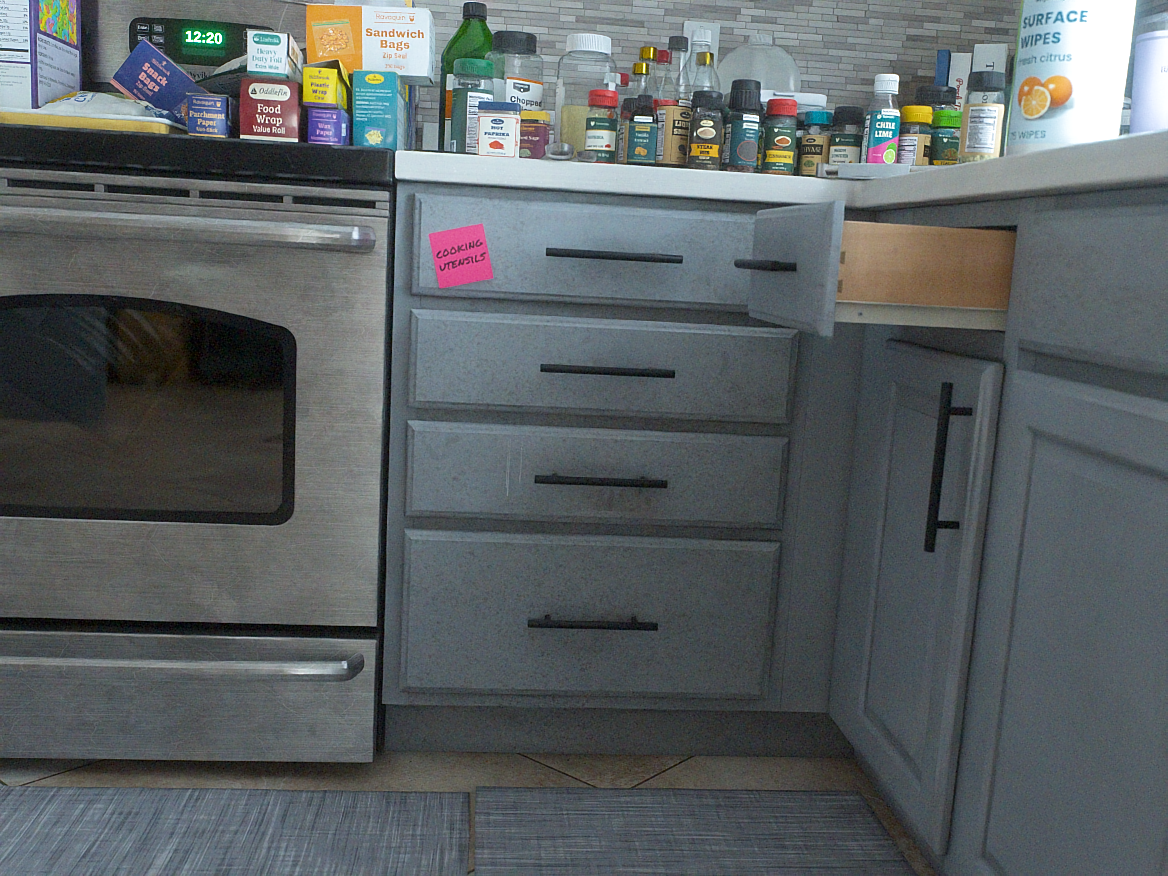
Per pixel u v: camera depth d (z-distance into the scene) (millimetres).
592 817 1631
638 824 1619
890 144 1627
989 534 1250
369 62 1689
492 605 1686
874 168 1566
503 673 1705
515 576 1681
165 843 1497
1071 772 1023
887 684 1479
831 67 2210
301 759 1674
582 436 1655
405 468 1661
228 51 2033
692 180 1592
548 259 1607
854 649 1671
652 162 1634
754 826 1632
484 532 1674
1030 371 1157
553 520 1676
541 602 1691
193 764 1729
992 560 1193
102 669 1566
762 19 2182
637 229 1611
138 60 1863
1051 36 1145
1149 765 907
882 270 1222
